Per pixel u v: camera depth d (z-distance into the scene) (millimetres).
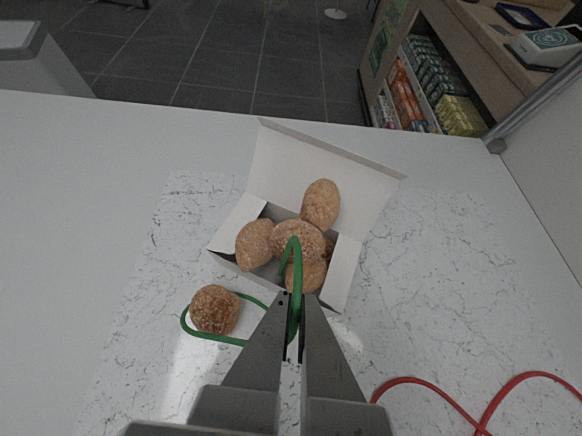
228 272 347
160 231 368
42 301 302
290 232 223
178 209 392
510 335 347
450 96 858
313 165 289
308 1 2894
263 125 287
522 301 378
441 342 331
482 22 716
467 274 392
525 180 509
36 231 348
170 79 1752
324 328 109
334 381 82
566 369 332
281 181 311
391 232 417
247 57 2042
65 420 248
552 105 467
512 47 617
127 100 1576
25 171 398
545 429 292
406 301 356
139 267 336
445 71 935
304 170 295
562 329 363
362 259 384
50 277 318
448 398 291
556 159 454
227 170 449
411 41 1107
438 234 427
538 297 387
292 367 295
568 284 406
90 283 320
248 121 530
